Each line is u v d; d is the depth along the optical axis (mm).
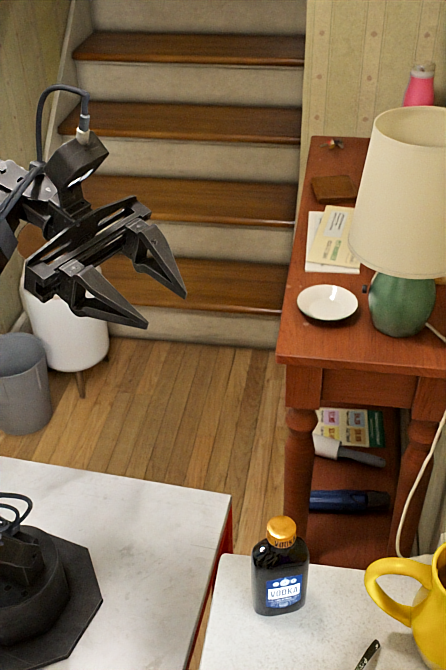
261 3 2766
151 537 1043
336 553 1649
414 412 1274
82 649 912
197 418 2247
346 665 796
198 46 2742
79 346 2208
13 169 721
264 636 825
